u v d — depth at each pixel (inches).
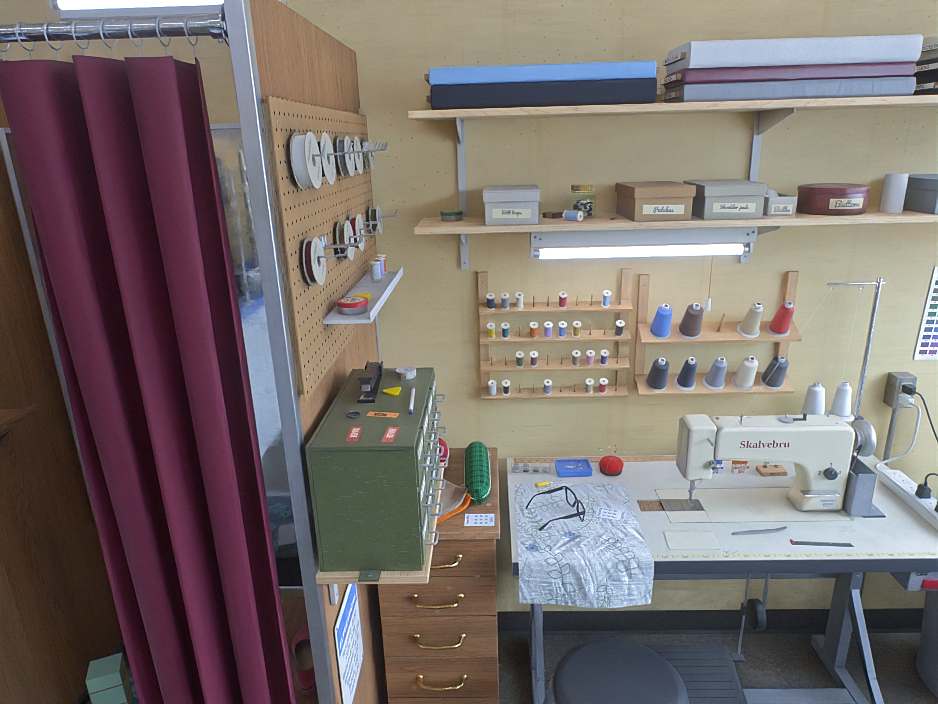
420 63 69.32
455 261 76.12
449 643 69.72
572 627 92.61
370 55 69.17
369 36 68.57
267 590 51.78
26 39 37.75
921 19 66.97
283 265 42.30
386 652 70.29
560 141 71.57
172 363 44.50
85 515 79.08
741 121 70.51
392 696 72.26
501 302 75.34
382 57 69.20
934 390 80.05
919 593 89.70
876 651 88.26
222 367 45.55
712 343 78.70
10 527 66.85
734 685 78.25
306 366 45.24
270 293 42.03
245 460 48.14
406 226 74.92
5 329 66.69
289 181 42.22
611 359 78.56
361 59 69.31
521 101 61.60
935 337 77.75
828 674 84.75
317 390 51.29
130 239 40.28
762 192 63.49
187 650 53.53
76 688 76.77
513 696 82.77
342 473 45.60
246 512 49.40
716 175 72.38
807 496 67.20
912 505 69.00
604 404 81.57
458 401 81.86
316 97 52.70
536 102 61.59
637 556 62.42
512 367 78.19
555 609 91.85
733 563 61.79
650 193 63.78
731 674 79.44
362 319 49.74
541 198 73.59
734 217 64.58
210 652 50.41
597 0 67.03
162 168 37.79
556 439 83.28
